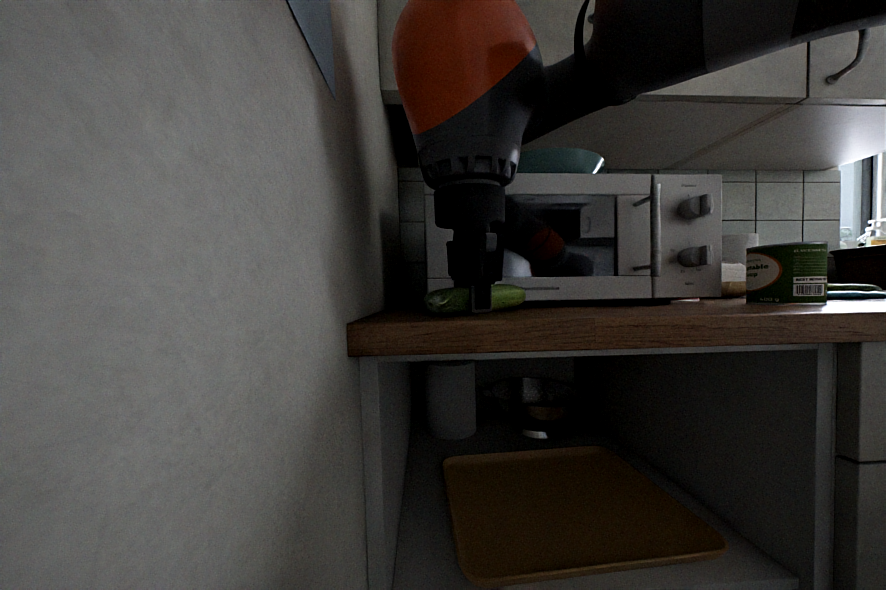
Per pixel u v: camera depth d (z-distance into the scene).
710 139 0.697
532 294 0.438
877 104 0.575
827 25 0.144
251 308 0.113
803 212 0.890
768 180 0.880
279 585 0.127
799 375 0.326
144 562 0.068
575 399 0.711
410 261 0.831
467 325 0.248
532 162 0.492
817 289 0.374
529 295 0.438
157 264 0.074
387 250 0.541
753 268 0.415
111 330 0.062
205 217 0.091
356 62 0.323
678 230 0.447
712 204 0.425
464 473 0.531
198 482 0.085
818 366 0.311
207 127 0.093
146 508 0.069
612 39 0.179
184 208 0.083
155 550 0.071
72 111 0.057
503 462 0.563
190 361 0.083
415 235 0.829
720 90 0.541
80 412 0.056
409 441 0.656
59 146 0.055
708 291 0.453
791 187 0.885
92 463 0.058
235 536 0.100
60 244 0.054
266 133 0.128
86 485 0.057
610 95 0.241
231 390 0.100
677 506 0.429
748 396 0.379
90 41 0.060
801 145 0.734
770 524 0.359
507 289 0.360
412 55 0.242
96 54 0.061
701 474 0.449
